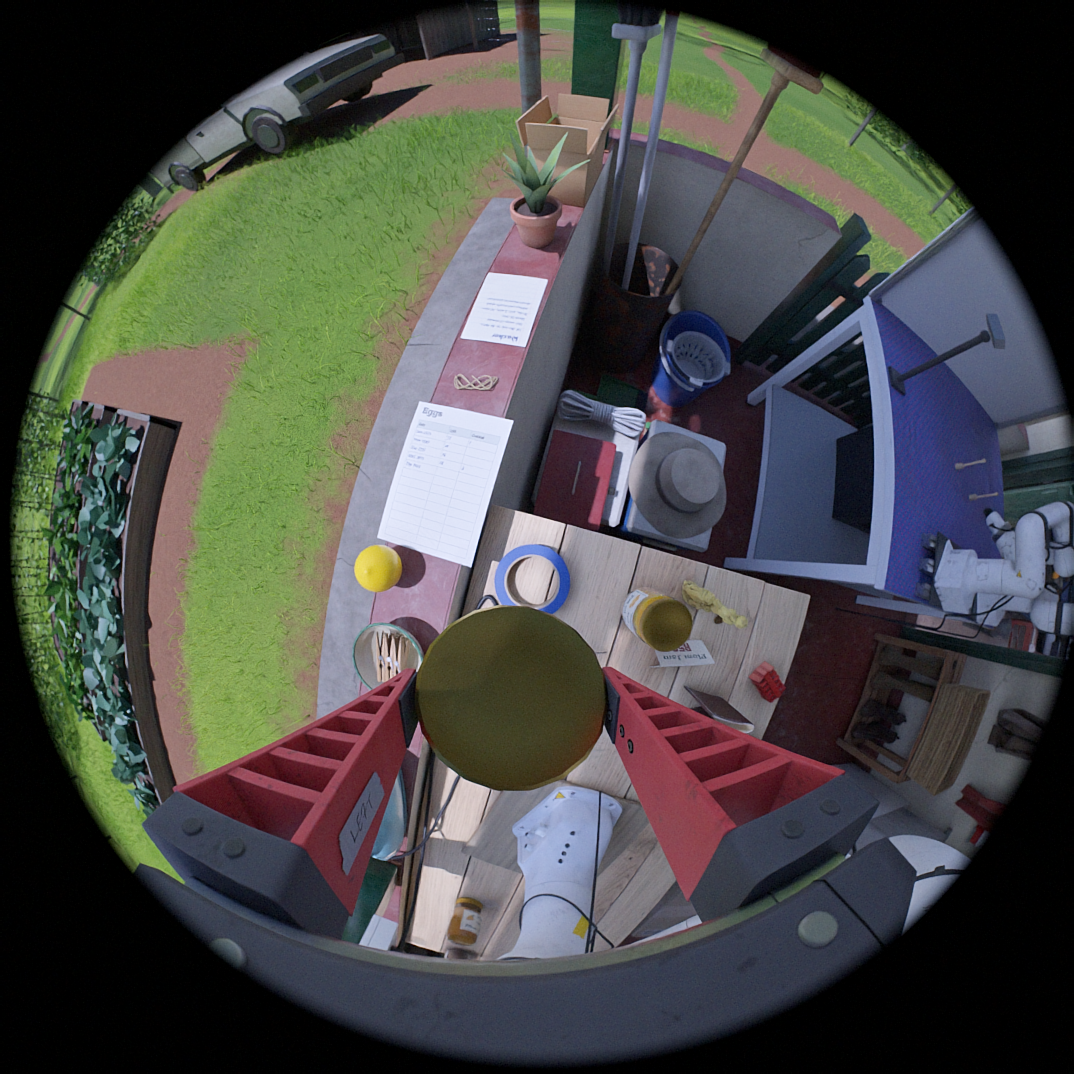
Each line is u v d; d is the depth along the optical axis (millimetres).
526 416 626
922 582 466
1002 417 428
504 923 463
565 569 476
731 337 1157
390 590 434
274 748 51
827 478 1052
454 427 440
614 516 944
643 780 73
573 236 485
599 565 501
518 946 203
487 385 444
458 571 434
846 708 1231
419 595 433
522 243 457
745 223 609
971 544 467
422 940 456
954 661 719
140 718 1089
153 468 1265
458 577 448
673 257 861
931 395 486
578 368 1313
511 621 119
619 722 97
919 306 409
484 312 448
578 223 483
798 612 494
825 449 1057
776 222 551
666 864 471
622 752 91
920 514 473
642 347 1111
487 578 501
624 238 844
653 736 72
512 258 455
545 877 339
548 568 501
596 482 859
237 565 1287
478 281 1342
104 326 1552
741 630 494
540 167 376
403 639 396
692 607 497
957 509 472
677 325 1123
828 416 1063
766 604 495
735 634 494
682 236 757
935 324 413
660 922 695
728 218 618
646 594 430
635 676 493
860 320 564
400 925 432
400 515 435
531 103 482
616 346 1105
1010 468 578
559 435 865
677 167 509
